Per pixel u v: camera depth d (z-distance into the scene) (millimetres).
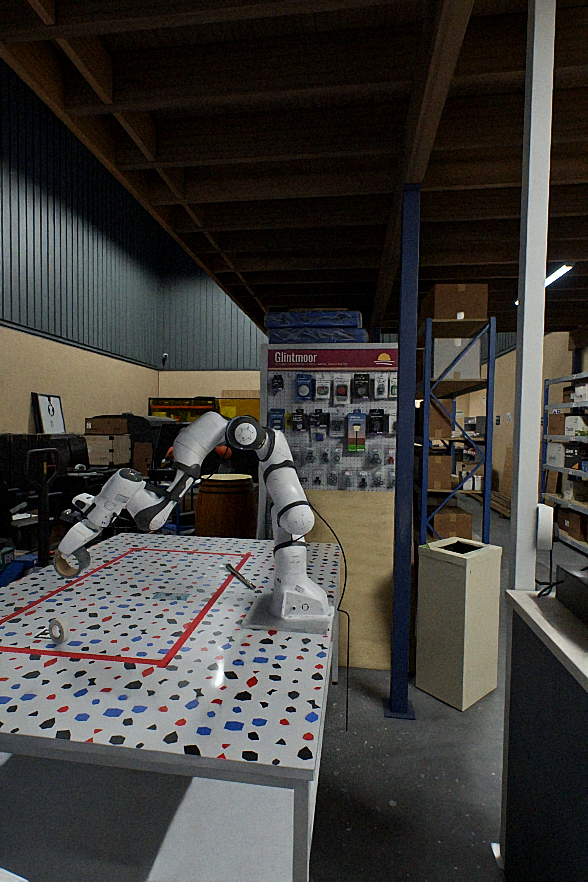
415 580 3870
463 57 1824
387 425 2977
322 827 1615
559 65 1779
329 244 3584
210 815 1395
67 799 1447
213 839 1315
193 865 1237
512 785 1400
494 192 3021
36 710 1025
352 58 1881
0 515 4005
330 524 2935
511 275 4219
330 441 3030
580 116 2183
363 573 2825
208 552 2300
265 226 3233
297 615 1499
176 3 1568
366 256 4001
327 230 3582
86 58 1821
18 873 1209
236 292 5017
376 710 2283
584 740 982
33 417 8337
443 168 2663
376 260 3991
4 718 996
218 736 948
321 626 1442
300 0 1514
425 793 1772
